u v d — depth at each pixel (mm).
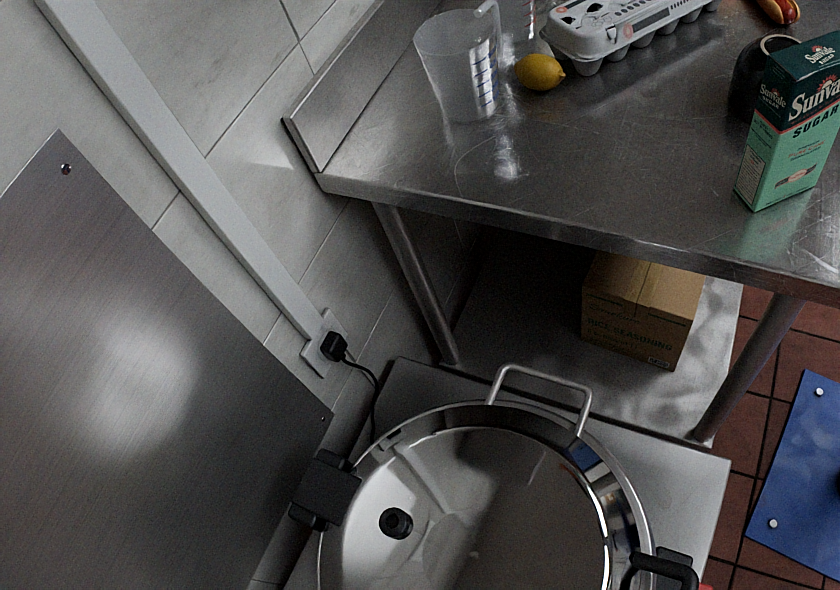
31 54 373
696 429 984
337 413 963
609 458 641
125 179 487
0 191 381
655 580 560
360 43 720
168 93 504
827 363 1213
